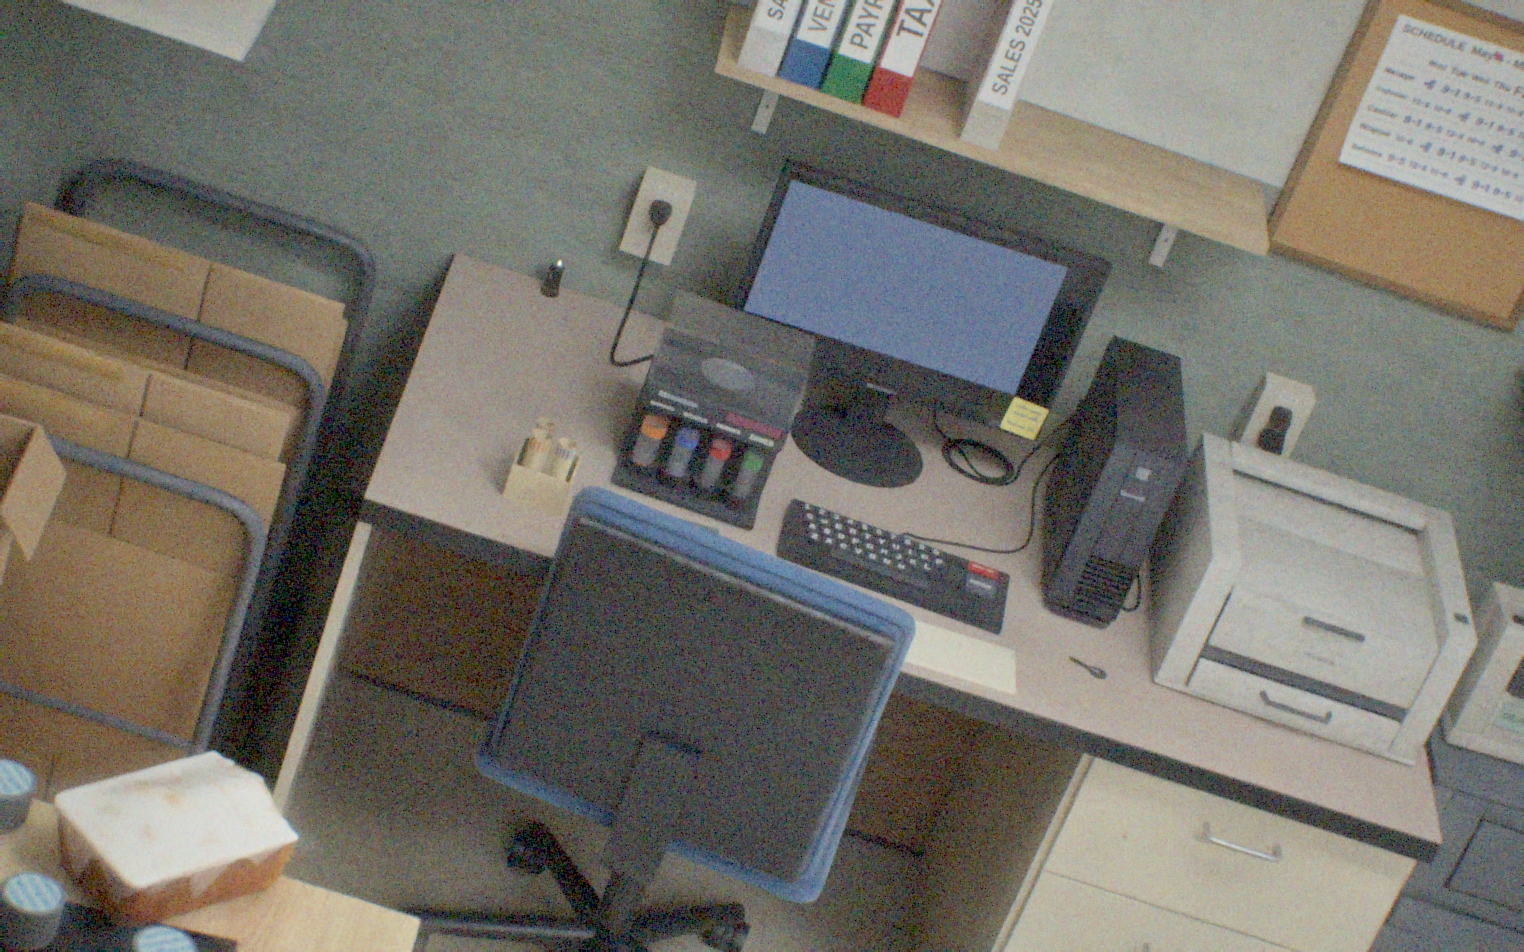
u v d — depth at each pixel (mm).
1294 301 4422
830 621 3733
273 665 4764
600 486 4084
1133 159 4263
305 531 4738
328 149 4429
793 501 4167
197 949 2879
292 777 4163
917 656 3977
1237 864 4083
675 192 4370
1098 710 4014
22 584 3957
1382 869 4068
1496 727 4298
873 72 4123
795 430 4350
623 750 3905
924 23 4060
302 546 4751
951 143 4132
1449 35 4200
